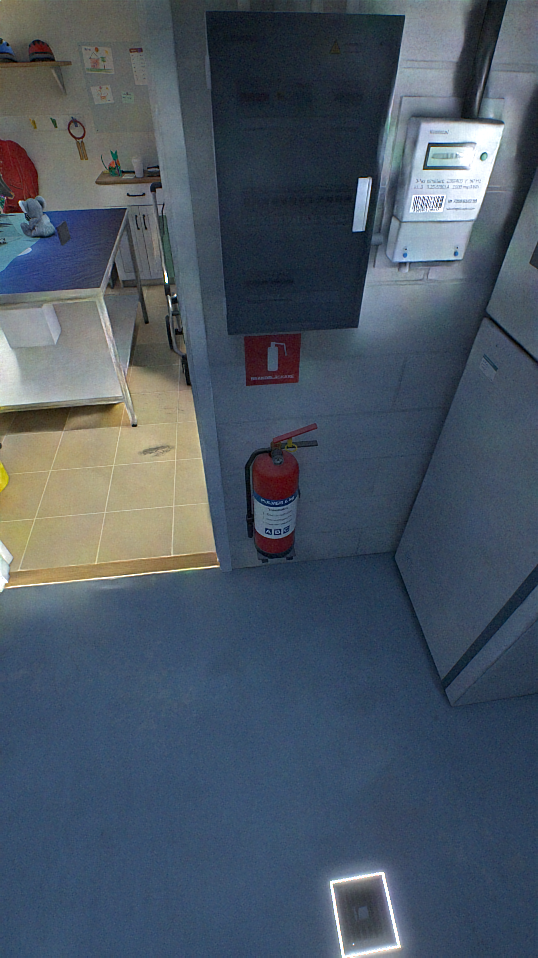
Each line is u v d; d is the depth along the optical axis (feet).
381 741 4.629
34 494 7.111
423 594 5.138
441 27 2.390
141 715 4.795
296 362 3.859
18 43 9.750
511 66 2.551
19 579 5.991
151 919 3.640
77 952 3.487
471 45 2.461
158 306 12.106
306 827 4.106
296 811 4.194
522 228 2.943
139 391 9.189
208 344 3.636
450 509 4.320
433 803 4.239
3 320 8.563
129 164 11.743
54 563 6.180
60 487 7.225
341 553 6.223
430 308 3.654
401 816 4.166
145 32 2.263
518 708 4.858
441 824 4.120
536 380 2.958
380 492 5.341
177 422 8.462
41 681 5.036
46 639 5.394
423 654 5.297
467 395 3.833
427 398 4.360
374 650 5.331
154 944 3.531
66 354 8.808
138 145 11.466
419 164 2.677
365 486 5.222
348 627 5.540
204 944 3.536
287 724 4.745
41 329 8.812
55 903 3.699
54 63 9.481
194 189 2.823
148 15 2.191
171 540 6.482
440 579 4.666
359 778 4.390
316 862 3.922
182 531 6.601
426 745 4.601
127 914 3.660
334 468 4.925
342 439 4.617
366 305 3.563
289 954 3.498
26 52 9.879
